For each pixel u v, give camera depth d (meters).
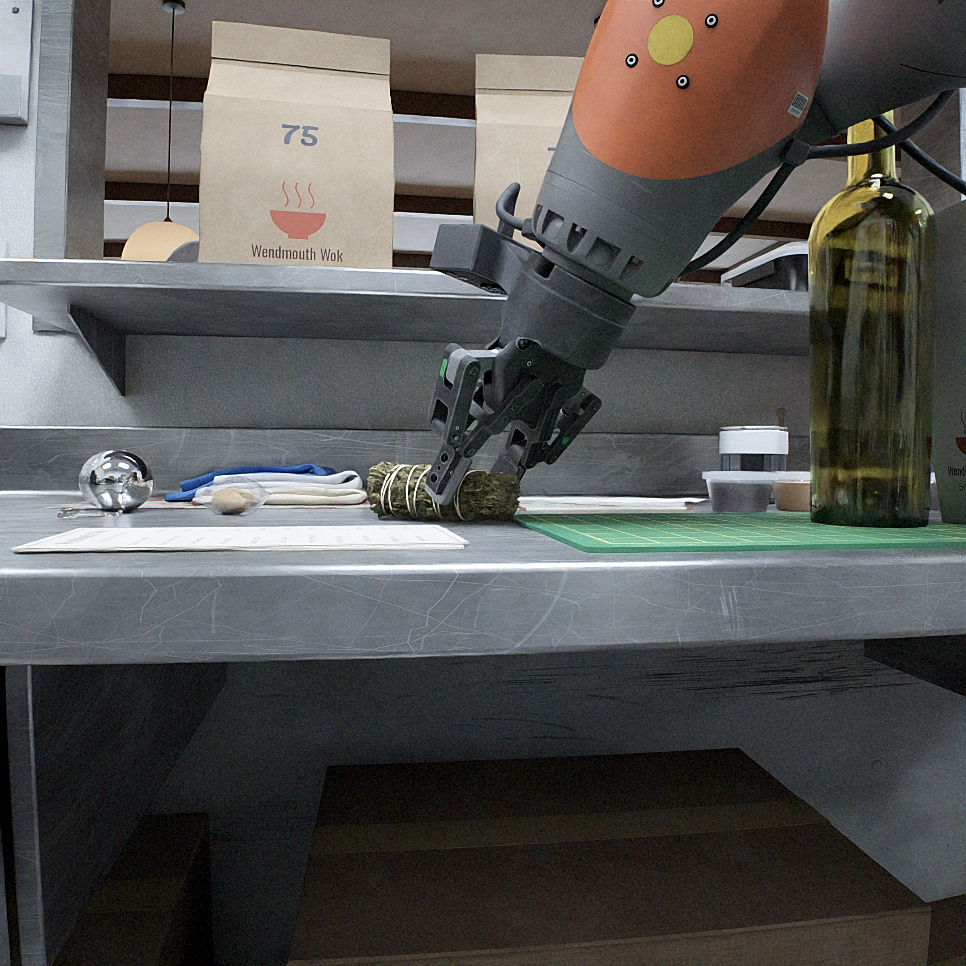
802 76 0.378
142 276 0.635
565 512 0.586
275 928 0.917
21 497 0.785
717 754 0.814
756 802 0.695
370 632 0.307
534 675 0.958
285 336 0.898
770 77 0.367
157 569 0.295
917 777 1.053
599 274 0.431
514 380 0.466
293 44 0.817
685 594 0.328
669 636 0.328
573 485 0.923
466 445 0.474
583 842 0.622
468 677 0.945
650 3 0.367
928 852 1.061
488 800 0.701
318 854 0.598
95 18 0.912
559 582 0.319
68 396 0.861
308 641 0.303
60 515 0.520
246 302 0.702
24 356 0.851
